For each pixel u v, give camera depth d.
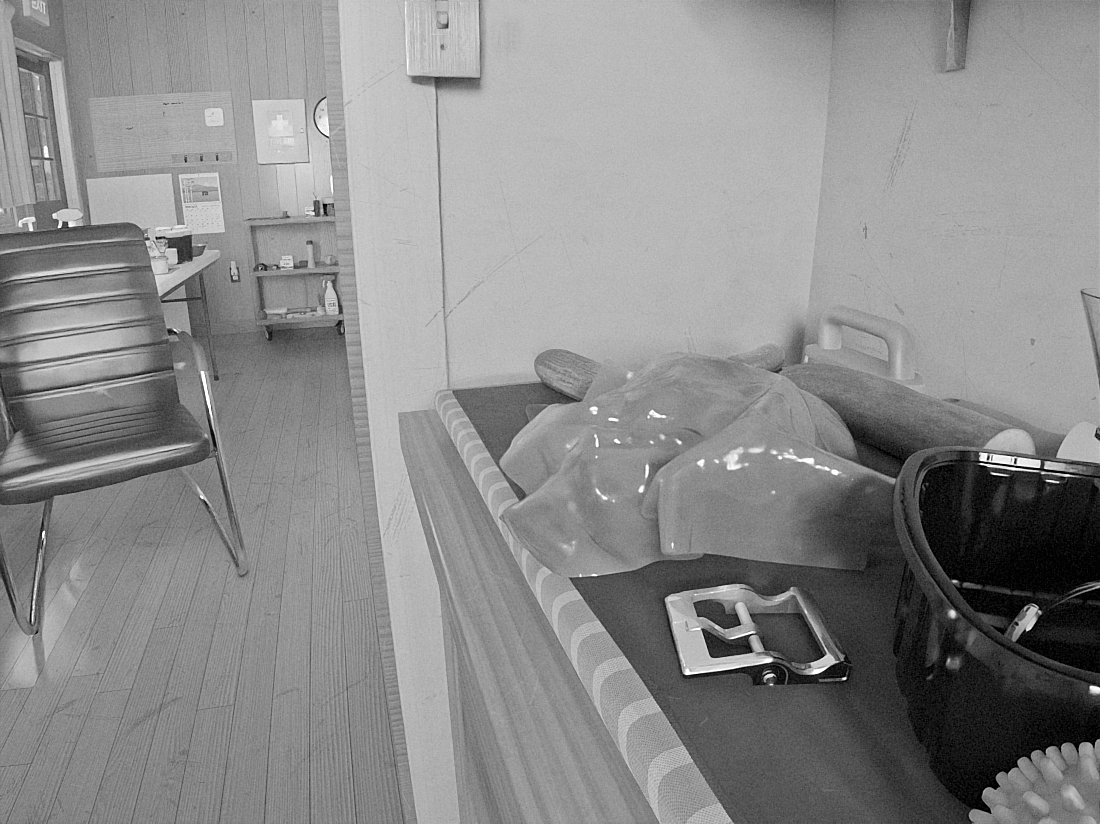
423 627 0.833
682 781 0.196
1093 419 0.509
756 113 0.752
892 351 0.596
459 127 0.664
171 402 1.933
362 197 0.645
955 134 0.607
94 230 1.859
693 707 0.224
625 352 0.806
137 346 1.900
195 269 2.942
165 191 4.473
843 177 0.768
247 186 4.656
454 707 0.658
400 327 0.699
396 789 1.194
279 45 4.401
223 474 1.716
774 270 0.829
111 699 1.373
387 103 0.622
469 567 0.369
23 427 1.759
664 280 0.789
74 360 1.799
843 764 0.198
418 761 0.906
